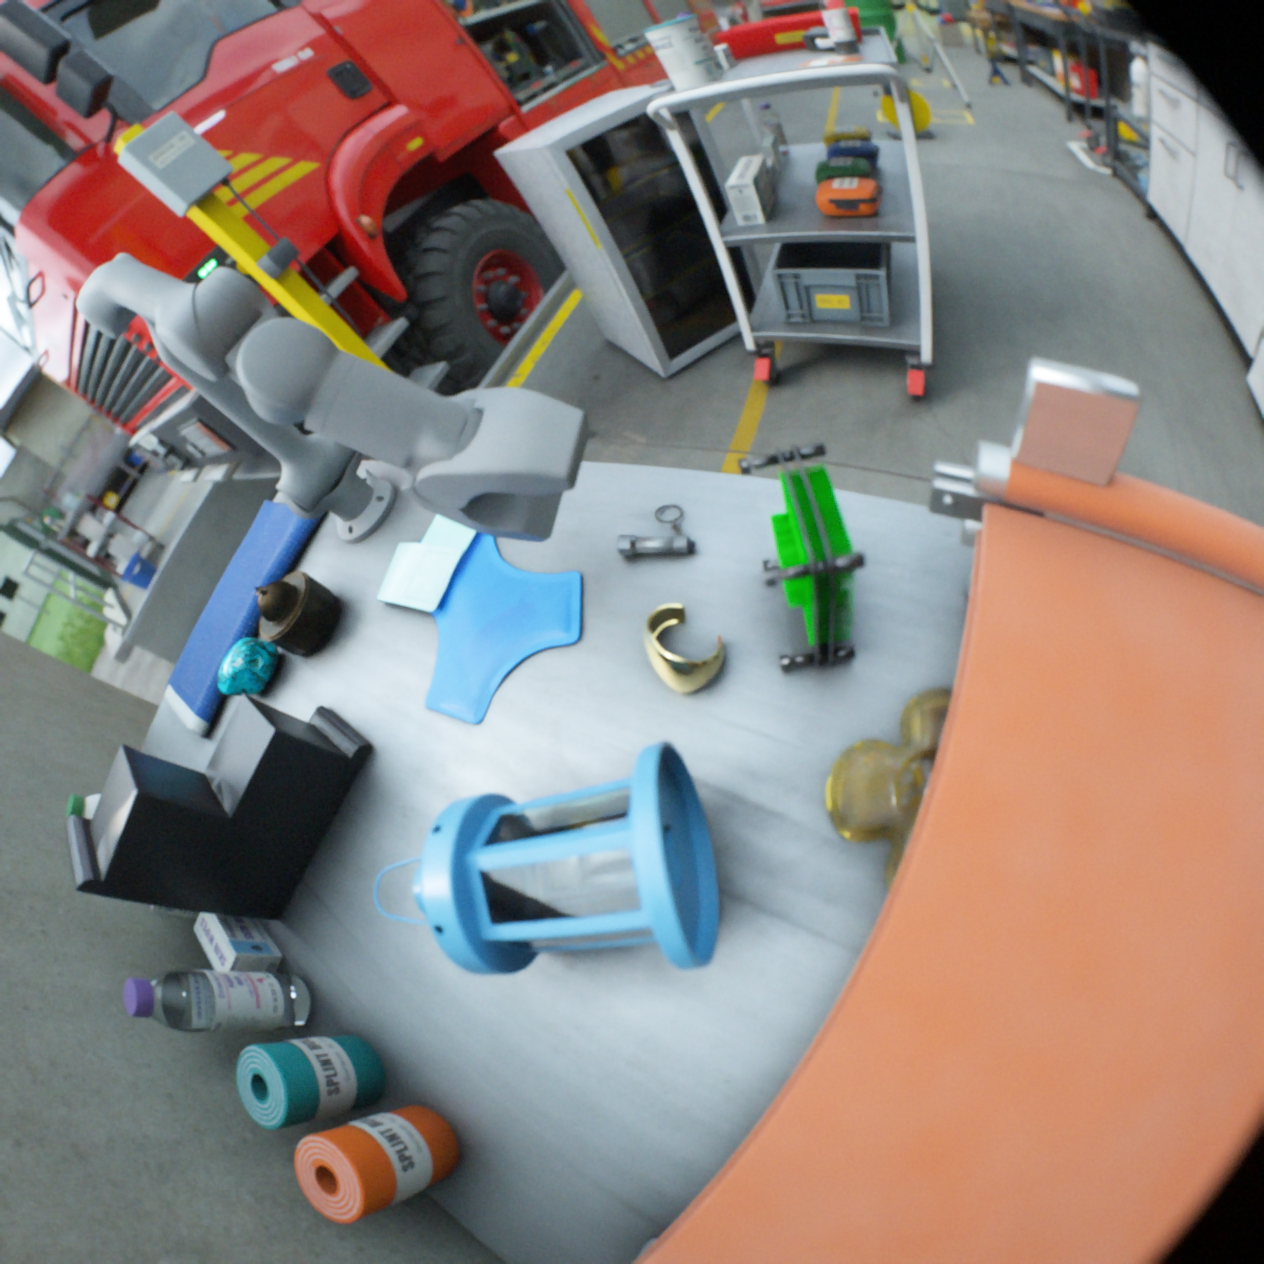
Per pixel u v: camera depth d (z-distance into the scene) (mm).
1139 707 114
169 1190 188
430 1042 347
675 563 420
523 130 1882
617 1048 280
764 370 1205
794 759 307
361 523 692
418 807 457
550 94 1883
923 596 292
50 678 985
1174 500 101
